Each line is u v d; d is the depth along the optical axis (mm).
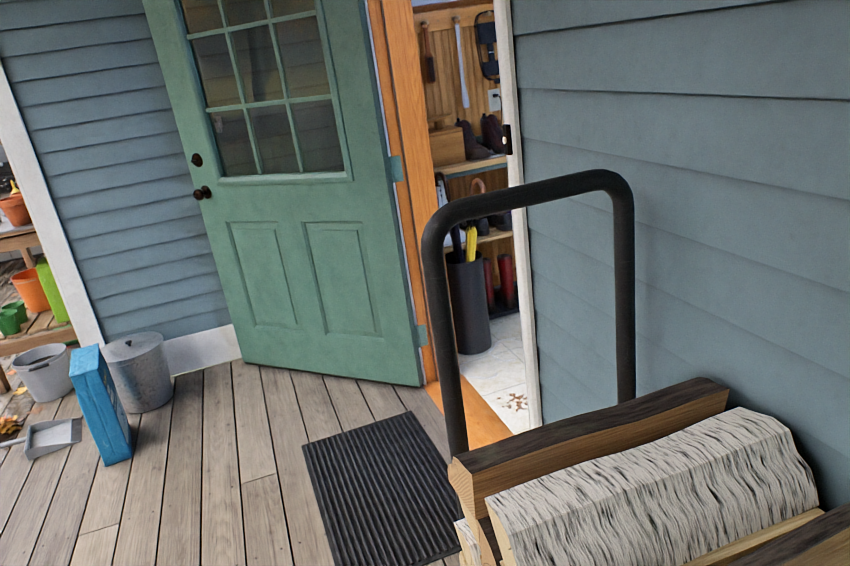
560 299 1326
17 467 2605
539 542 665
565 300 1306
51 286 3282
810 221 694
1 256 5593
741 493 718
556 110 1154
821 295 705
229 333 3233
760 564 583
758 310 795
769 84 695
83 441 2726
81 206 2826
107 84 2707
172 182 2920
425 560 1821
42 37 2580
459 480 816
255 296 2960
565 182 854
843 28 606
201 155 2753
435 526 1935
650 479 712
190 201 2972
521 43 1223
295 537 1991
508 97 1276
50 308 3600
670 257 941
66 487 2422
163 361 2905
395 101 2308
